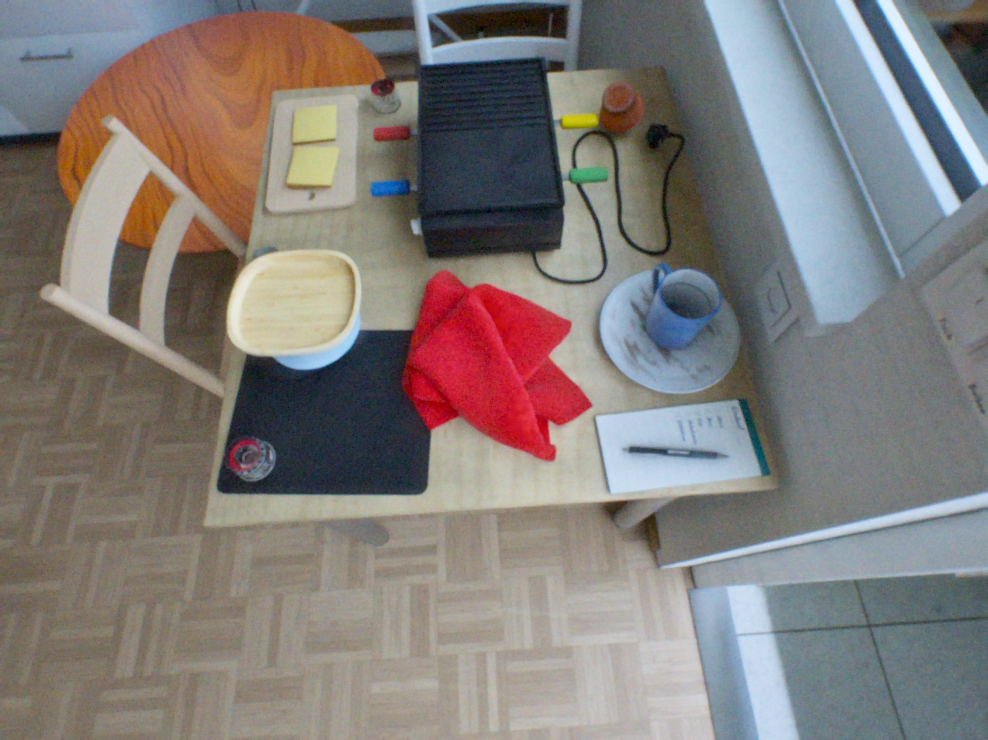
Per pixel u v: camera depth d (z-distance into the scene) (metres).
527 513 1.413
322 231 0.878
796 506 0.687
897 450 0.504
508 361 0.722
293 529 1.410
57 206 1.883
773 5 0.780
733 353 0.754
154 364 1.619
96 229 0.873
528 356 0.742
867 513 0.552
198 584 1.360
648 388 0.752
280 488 0.704
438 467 0.713
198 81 1.524
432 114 0.847
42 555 1.399
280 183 0.907
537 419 0.733
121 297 1.720
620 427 0.723
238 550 1.392
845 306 0.573
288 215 0.894
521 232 0.789
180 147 1.420
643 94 0.992
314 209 0.891
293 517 0.691
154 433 1.529
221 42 1.592
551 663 1.270
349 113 0.972
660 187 0.900
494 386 0.710
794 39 0.749
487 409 0.703
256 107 1.475
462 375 0.721
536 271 0.837
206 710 1.247
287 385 0.764
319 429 0.736
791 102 0.699
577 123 0.899
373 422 0.738
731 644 1.273
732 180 0.803
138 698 1.261
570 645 1.284
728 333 0.770
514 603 1.325
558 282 0.827
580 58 1.925
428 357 0.732
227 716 1.241
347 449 0.723
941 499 0.457
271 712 1.243
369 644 1.295
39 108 1.804
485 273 0.837
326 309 0.742
